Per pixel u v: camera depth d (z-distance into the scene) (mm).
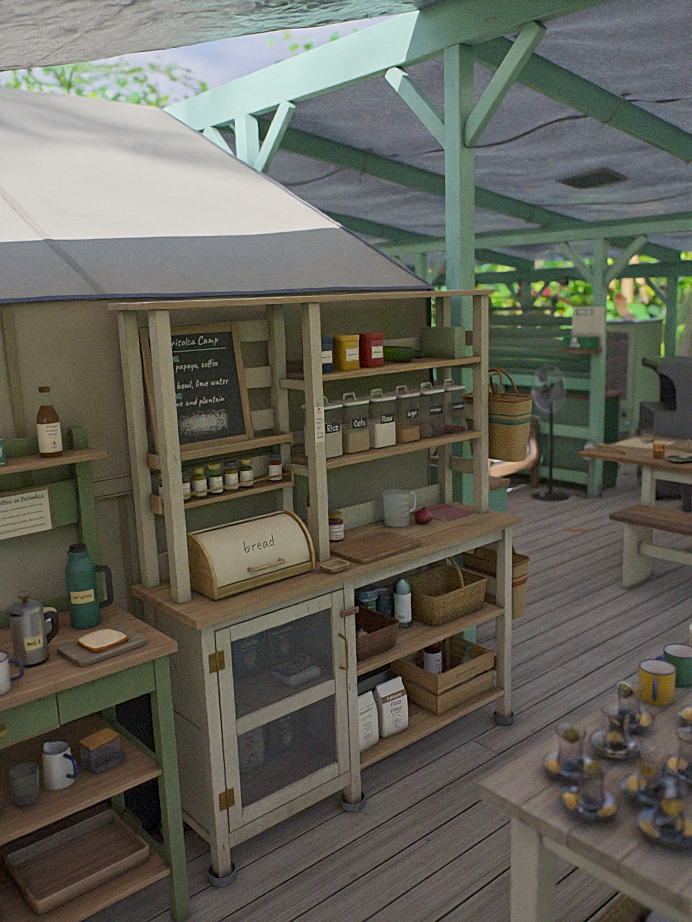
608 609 4646
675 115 4374
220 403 2695
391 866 2635
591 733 1879
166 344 2346
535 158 5282
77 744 2466
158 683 2268
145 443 2564
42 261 2618
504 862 2635
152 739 2853
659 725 1903
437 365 3086
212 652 2442
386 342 3213
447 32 3285
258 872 2630
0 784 2274
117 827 2566
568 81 3954
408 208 7069
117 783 2259
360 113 4732
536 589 4991
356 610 2786
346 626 2787
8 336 2348
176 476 2424
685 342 8492
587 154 5115
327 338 2793
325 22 3029
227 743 2523
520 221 7418
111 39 2252
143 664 2236
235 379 2734
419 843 2740
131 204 3349
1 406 2364
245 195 3858
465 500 3626
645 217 6336
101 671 2130
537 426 7371
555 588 4996
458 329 3174
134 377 2510
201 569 2526
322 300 2676
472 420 3417
